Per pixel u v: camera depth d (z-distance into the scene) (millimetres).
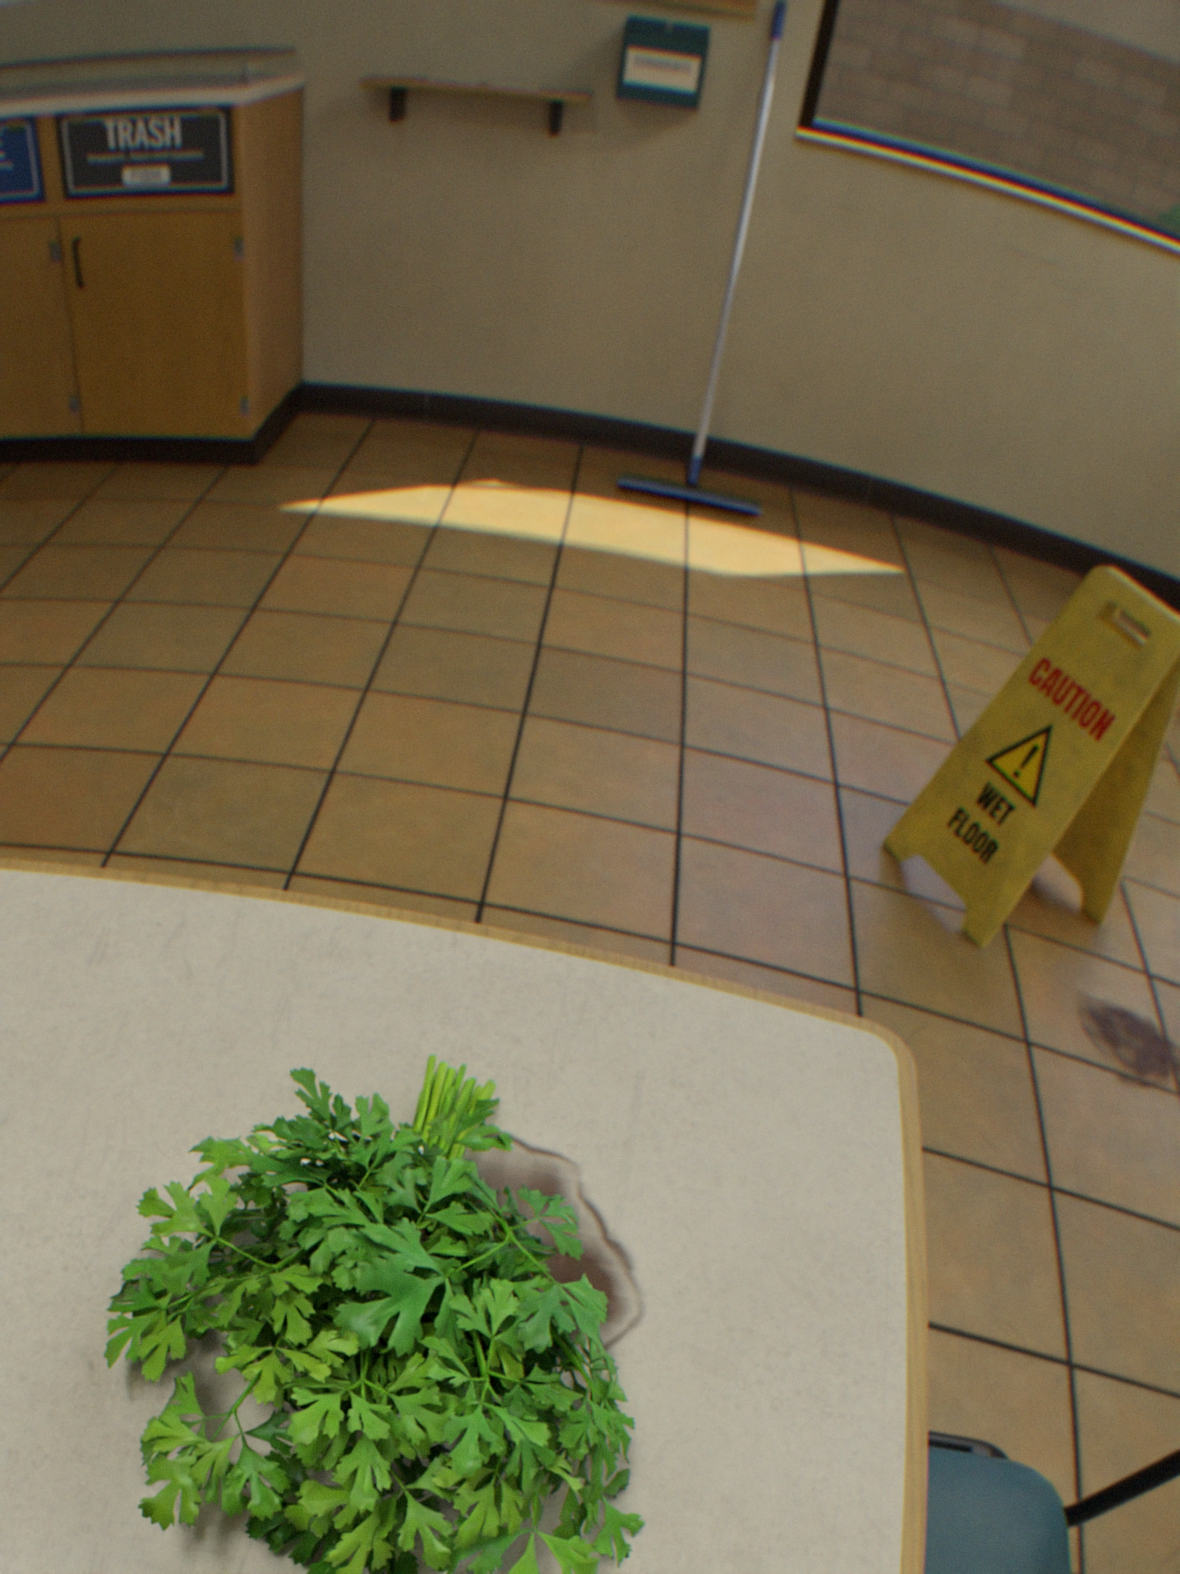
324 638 2049
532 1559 442
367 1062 598
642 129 1747
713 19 1462
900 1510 499
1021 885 1586
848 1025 618
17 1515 499
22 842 1773
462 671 1996
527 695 1966
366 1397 443
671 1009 618
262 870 1733
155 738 1895
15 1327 536
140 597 2139
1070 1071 1595
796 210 1830
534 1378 432
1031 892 1777
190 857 1746
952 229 1745
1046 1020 1639
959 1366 1379
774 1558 490
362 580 2165
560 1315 447
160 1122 583
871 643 2135
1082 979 1686
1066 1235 1465
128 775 1847
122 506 2366
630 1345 531
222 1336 533
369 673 1989
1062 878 1802
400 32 1634
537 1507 454
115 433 2362
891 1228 560
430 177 1967
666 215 1933
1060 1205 1486
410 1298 434
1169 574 2327
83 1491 503
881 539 2412
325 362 2503
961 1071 1583
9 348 2158
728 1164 574
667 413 2433
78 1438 513
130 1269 530
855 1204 566
